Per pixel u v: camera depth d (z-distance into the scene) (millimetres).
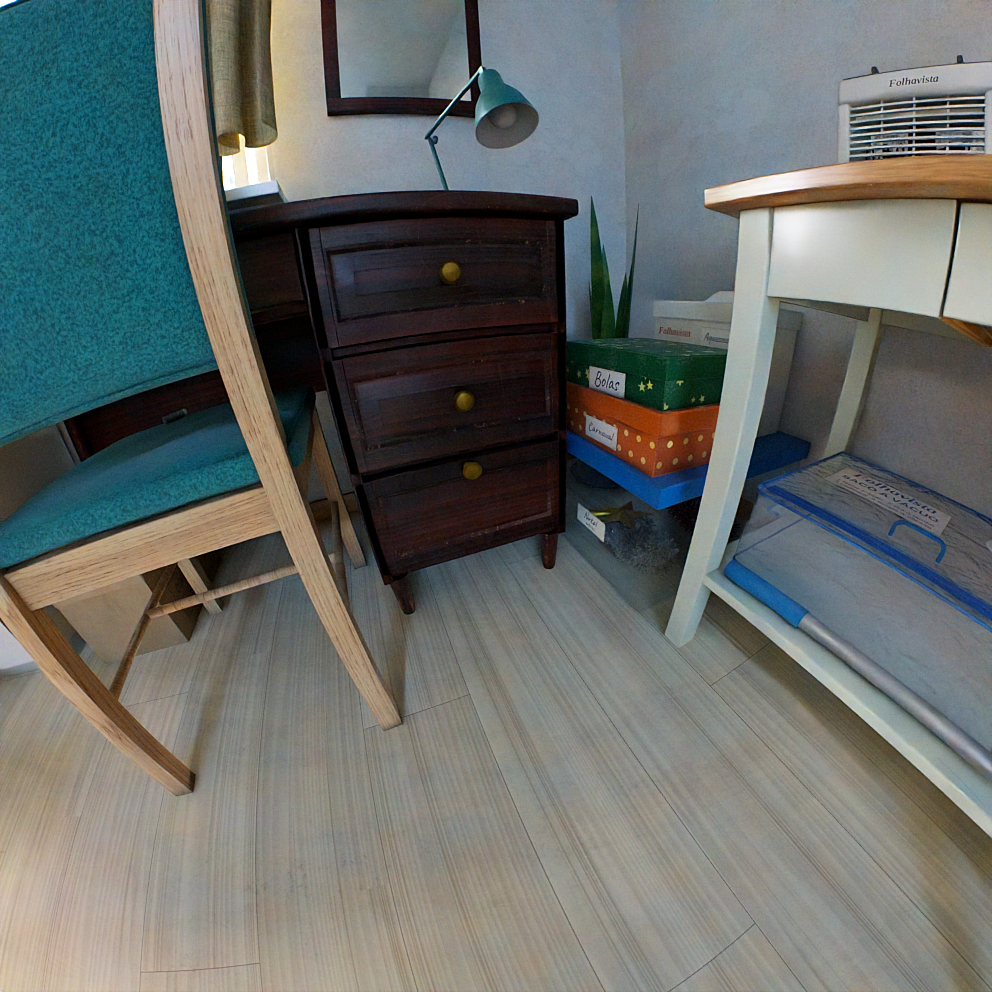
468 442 609
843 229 221
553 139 839
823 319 617
